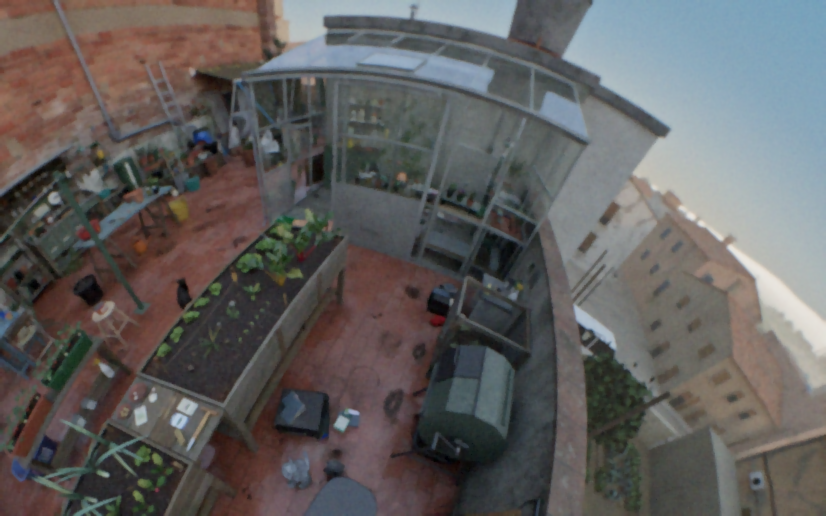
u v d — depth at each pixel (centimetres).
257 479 212.5
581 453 110.3
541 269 163.1
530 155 176.8
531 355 159.9
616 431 627.1
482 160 219.9
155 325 255.2
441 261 289.4
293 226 188.2
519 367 175.4
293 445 219.8
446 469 216.5
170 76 182.5
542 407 132.2
